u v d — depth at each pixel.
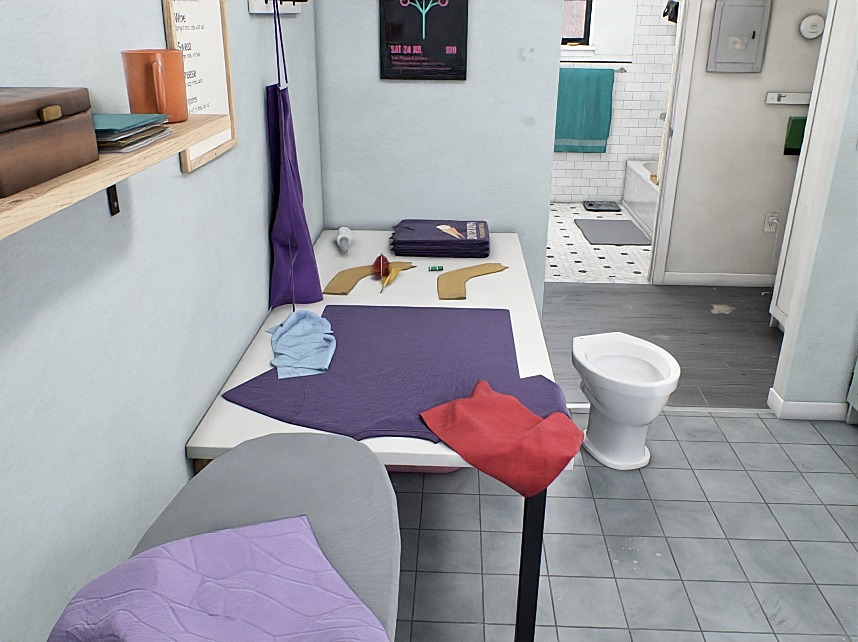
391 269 2.421
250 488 1.152
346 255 2.592
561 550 2.369
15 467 0.884
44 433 0.946
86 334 1.050
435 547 2.378
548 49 2.632
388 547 1.028
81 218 1.028
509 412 1.523
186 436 1.458
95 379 1.080
